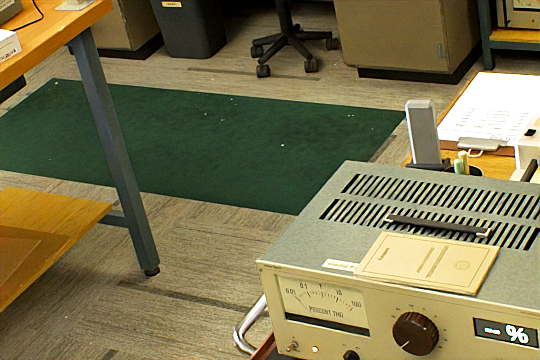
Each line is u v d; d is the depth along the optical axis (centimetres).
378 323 153.5
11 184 403.6
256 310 176.8
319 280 154.8
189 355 302.2
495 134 221.9
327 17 474.9
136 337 313.4
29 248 320.2
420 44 391.7
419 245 153.9
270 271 158.9
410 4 385.1
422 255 151.9
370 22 397.3
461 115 230.8
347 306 155.8
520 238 151.9
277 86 428.9
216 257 339.2
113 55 481.2
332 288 155.4
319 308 158.9
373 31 398.7
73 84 466.4
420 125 203.3
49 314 330.9
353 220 163.3
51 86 469.0
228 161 386.6
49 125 437.9
